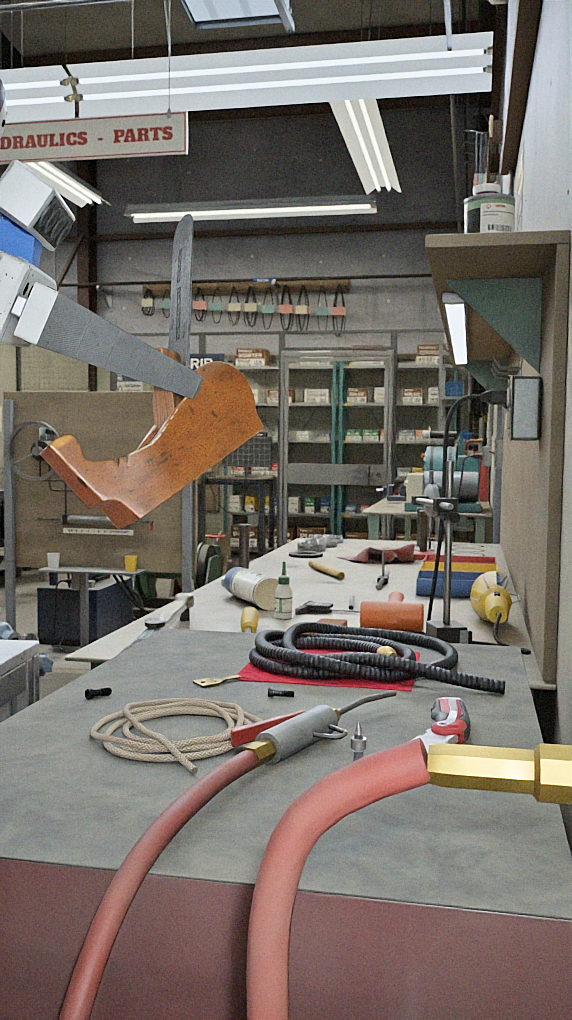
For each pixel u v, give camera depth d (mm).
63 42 8921
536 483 1549
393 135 9995
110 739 760
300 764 734
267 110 9859
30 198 457
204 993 546
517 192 2990
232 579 1999
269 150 10269
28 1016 571
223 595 2066
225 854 570
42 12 8450
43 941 565
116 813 632
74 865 555
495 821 625
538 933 504
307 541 3099
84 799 657
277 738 726
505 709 896
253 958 340
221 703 884
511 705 910
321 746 779
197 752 741
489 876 545
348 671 977
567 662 1181
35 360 9338
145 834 558
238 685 976
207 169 10433
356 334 10220
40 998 568
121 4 8284
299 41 8620
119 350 474
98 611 5614
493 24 7551
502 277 1536
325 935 528
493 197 1354
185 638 1212
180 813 586
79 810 637
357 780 326
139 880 531
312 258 10261
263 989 339
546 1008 506
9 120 5668
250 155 10325
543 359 1463
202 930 544
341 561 2711
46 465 5460
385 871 550
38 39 8886
